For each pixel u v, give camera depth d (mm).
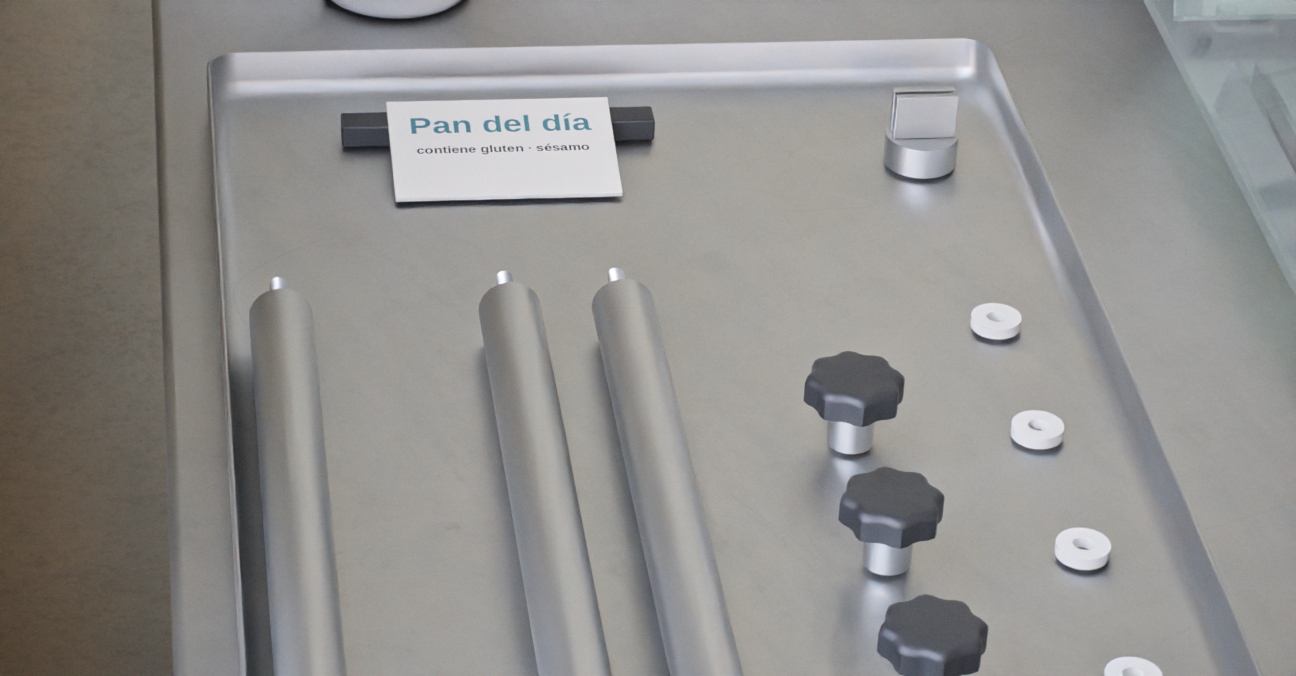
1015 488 1267
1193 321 1367
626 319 1304
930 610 1157
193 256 1373
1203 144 1480
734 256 1387
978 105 1495
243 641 1146
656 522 1205
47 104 1727
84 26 1708
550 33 1534
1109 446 1292
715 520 1243
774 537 1237
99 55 1717
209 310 1343
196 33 1520
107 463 1835
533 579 1179
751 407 1302
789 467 1272
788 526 1242
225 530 1229
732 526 1241
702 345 1334
